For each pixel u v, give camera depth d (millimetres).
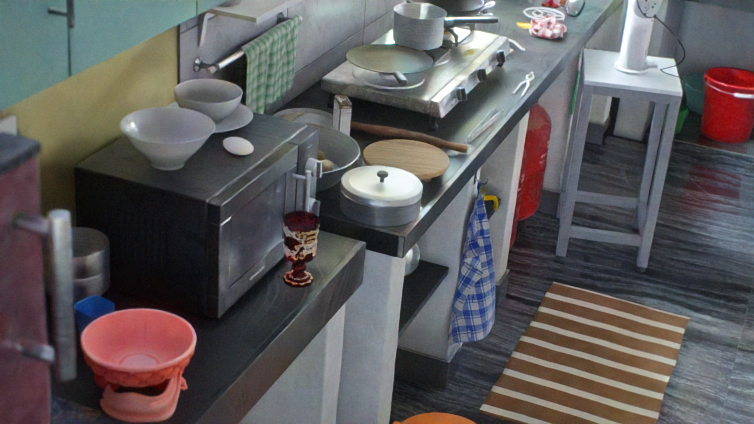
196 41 2899
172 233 2341
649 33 4250
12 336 1271
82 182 2379
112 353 2121
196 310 2394
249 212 2405
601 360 3901
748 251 4712
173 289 2396
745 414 3695
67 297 1243
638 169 5363
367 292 2917
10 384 1289
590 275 4427
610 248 4638
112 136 2655
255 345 2333
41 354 1285
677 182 5267
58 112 2438
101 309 2264
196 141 2326
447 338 3619
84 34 1898
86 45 1910
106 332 2133
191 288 2377
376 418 3058
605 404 3676
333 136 3160
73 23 1787
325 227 2873
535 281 4351
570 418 3592
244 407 2290
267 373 2362
